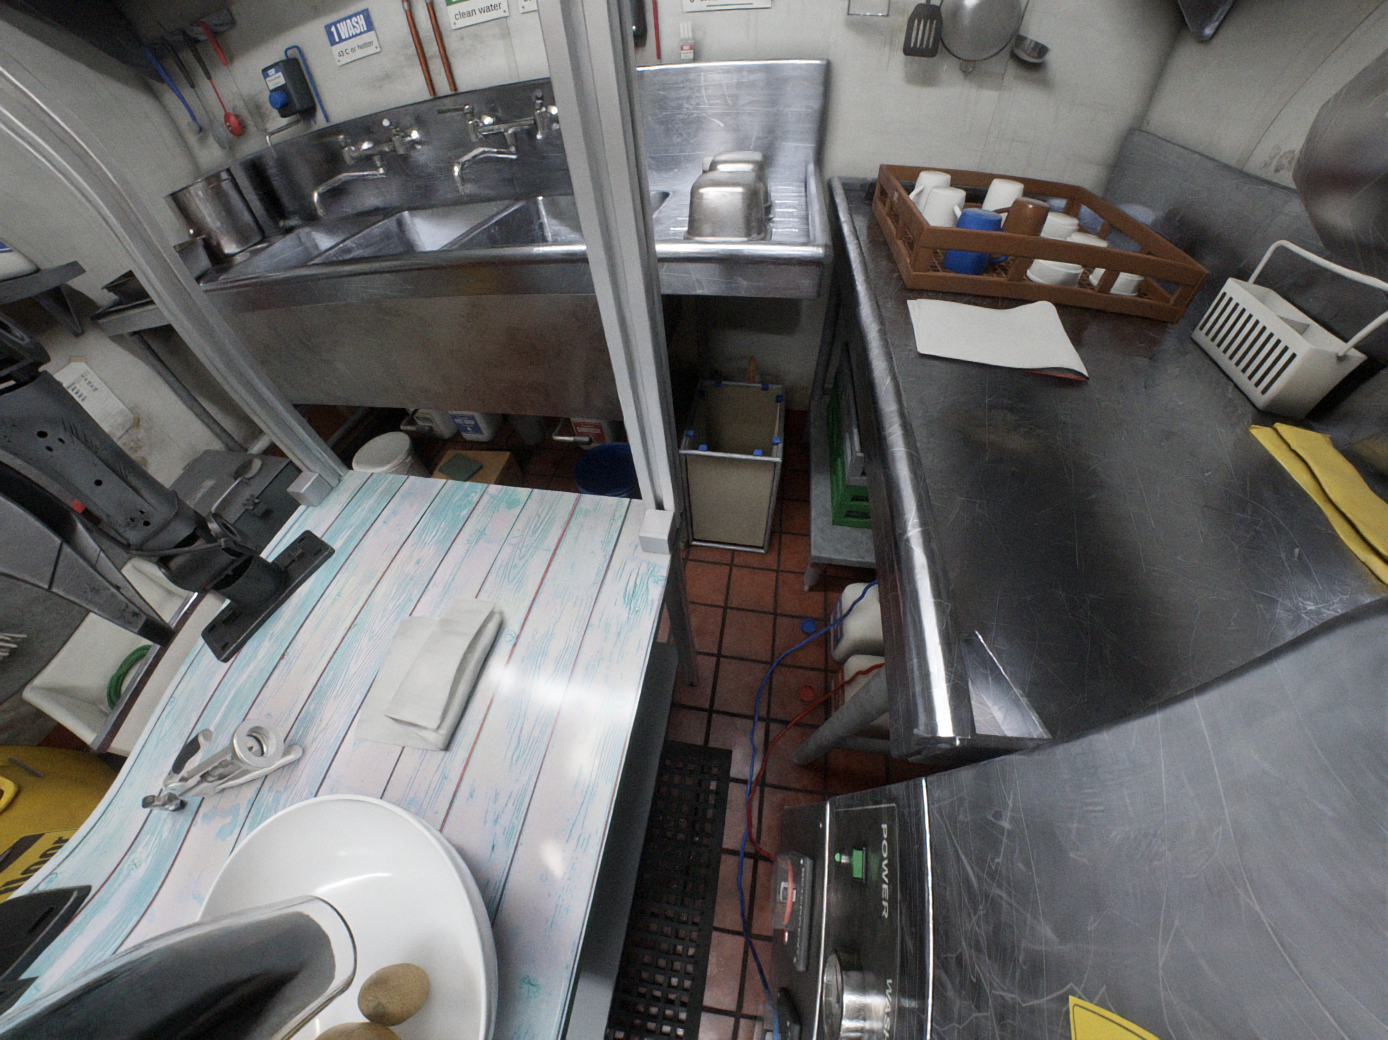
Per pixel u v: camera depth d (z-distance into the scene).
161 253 0.331
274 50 0.861
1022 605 0.306
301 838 0.271
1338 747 0.050
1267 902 0.055
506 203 1.072
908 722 0.261
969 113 0.842
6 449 0.213
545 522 0.535
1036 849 0.130
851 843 0.341
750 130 0.927
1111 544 0.334
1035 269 0.650
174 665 0.951
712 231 0.659
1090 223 0.917
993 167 0.914
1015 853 0.141
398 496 0.580
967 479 0.391
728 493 1.165
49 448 0.241
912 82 0.823
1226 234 0.547
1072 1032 0.084
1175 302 0.564
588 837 0.319
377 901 0.275
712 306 1.355
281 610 0.465
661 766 0.964
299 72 0.901
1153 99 0.691
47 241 0.792
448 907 0.274
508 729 0.377
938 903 0.186
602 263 0.279
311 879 0.270
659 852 0.851
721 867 0.836
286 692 0.399
